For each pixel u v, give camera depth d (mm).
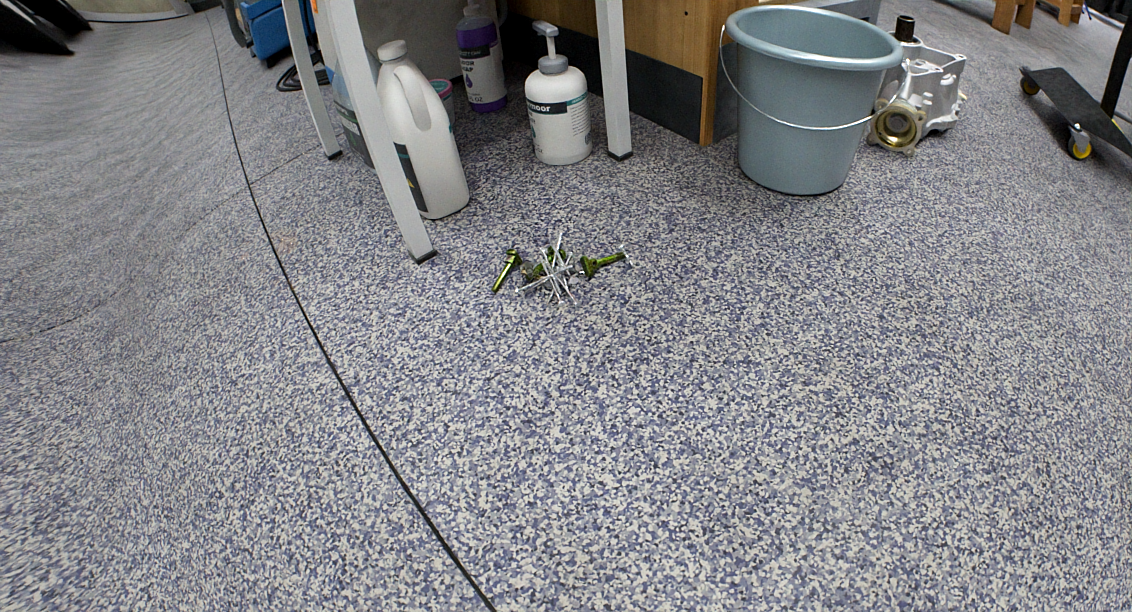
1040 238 873
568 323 716
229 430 593
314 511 535
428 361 672
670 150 995
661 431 615
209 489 536
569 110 874
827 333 712
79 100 1748
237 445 580
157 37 2961
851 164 899
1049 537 525
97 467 523
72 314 734
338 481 561
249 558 489
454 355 679
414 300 741
